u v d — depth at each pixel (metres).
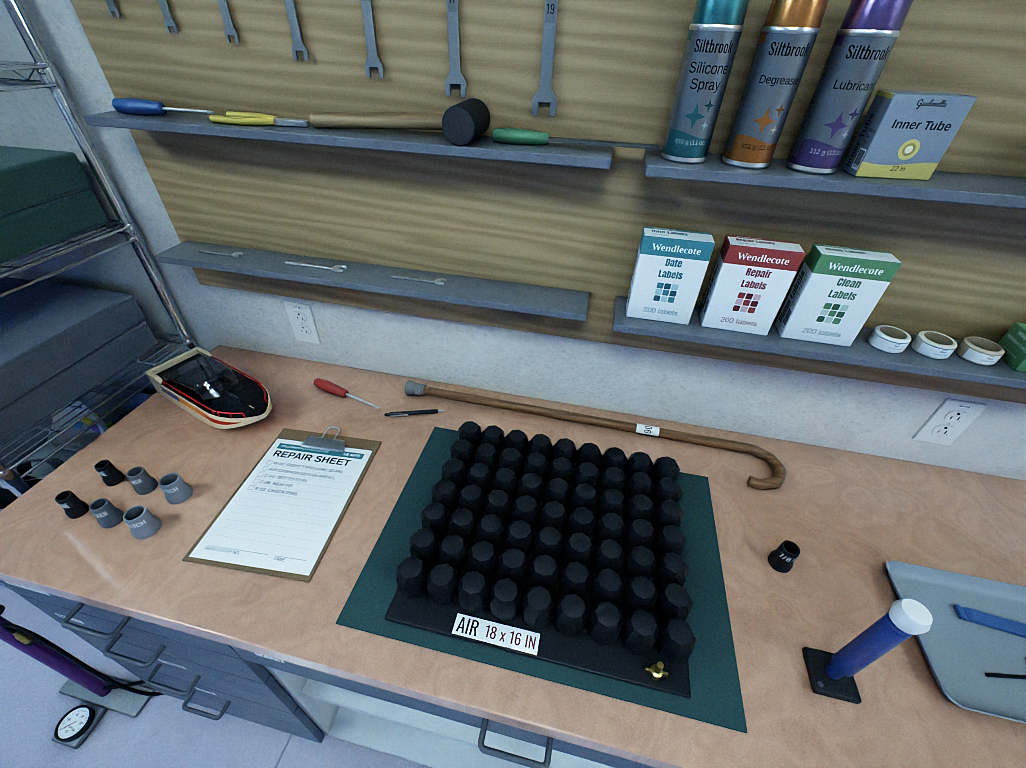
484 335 1.021
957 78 0.577
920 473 0.947
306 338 1.146
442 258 0.903
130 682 1.334
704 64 0.557
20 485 0.892
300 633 0.669
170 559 0.754
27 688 1.325
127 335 1.115
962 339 0.776
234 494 0.855
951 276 0.719
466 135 0.666
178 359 1.084
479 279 0.904
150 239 1.064
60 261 1.179
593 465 0.857
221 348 1.229
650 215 0.764
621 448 0.979
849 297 0.698
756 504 0.874
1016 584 0.760
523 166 0.760
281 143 0.829
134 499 0.844
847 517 0.856
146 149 0.899
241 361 1.186
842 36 0.528
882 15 0.497
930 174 0.586
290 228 0.939
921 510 0.873
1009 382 0.693
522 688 0.622
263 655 0.736
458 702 0.608
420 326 1.046
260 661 0.767
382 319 1.058
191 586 0.720
